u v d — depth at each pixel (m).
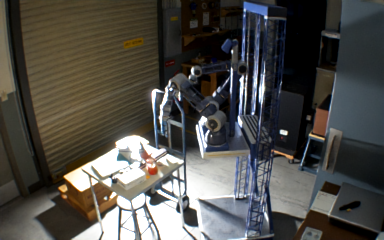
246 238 2.358
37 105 2.820
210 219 2.571
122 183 2.042
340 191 1.656
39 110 2.863
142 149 2.484
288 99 3.455
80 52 3.120
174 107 4.909
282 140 3.714
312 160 3.752
